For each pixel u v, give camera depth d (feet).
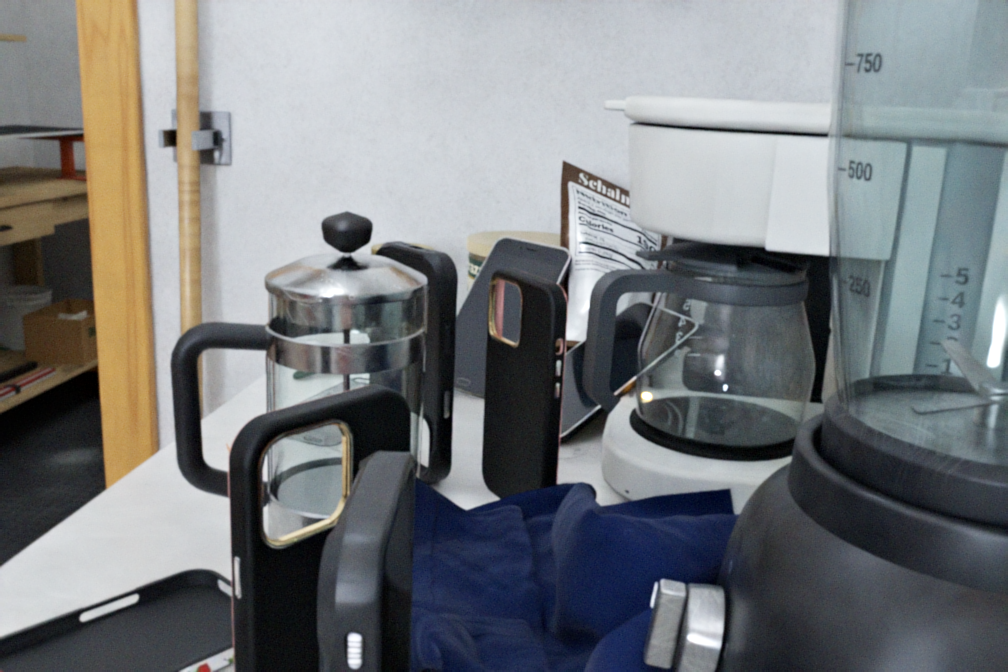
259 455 1.051
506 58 3.383
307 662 1.169
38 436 10.299
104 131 3.603
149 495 2.031
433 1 3.373
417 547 1.767
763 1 3.218
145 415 3.866
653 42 3.300
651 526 1.505
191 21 3.389
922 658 0.918
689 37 3.279
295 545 1.117
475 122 3.453
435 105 3.459
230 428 2.432
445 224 3.558
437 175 3.519
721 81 3.298
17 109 11.624
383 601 1.023
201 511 1.968
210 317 3.785
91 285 12.307
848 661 0.945
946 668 0.910
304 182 3.598
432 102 3.458
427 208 3.554
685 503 1.987
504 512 1.867
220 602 1.621
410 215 3.569
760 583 1.074
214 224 3.689
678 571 1.473
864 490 1.001
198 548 1.816
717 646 1.139
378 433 1.185
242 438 1.056
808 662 0.971
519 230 3.524
